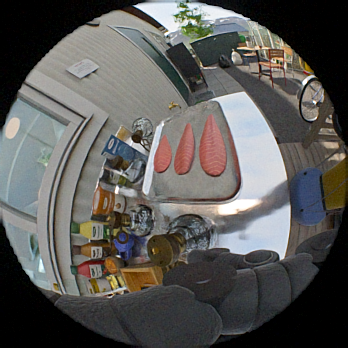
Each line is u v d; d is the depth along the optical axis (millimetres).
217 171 169
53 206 167
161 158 263
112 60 316
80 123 297
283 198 91
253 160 143
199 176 195
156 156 272
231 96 213
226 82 1400
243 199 136
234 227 128
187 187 203
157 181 260
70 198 244
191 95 1820
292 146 522
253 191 129
